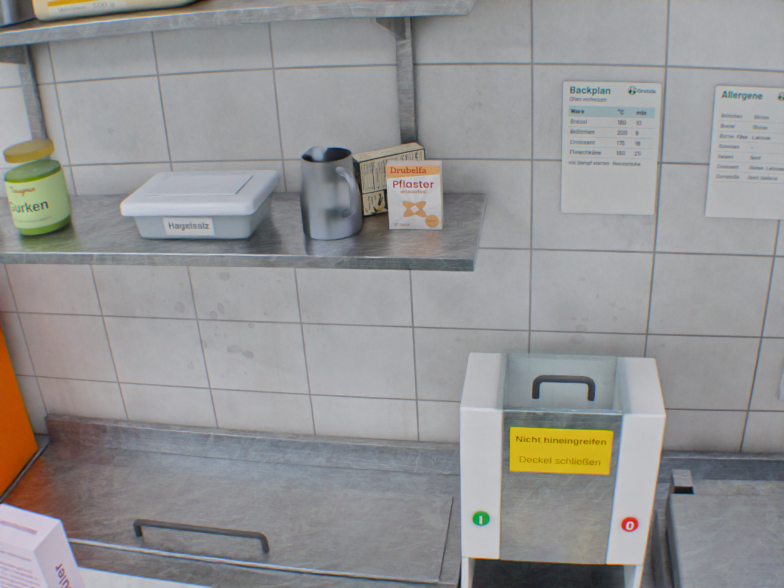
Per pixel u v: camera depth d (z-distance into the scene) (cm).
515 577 128.5
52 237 124.6
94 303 154.1
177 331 153.7
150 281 149.6
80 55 131.5
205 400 160.1
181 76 130.7
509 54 121.0
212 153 136.1
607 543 111.7
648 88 119.5
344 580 132.6
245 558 136.6
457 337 144.5
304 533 141.7
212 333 152.6
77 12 106.1
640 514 108.4
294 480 156.4
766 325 133.8
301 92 128.9
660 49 116.8
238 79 129.5
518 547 114.4
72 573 110.4
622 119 122.3
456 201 127.5
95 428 165.8
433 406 151.9
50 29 103.0
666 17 114.5
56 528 106.7
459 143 128.7
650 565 130.8
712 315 134.7
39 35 103.6
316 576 133.7
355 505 147.8
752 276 130.4
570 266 135.1
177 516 146.6
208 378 157.5
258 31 125.4
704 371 139.7
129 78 132.2
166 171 138.9
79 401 166.2
